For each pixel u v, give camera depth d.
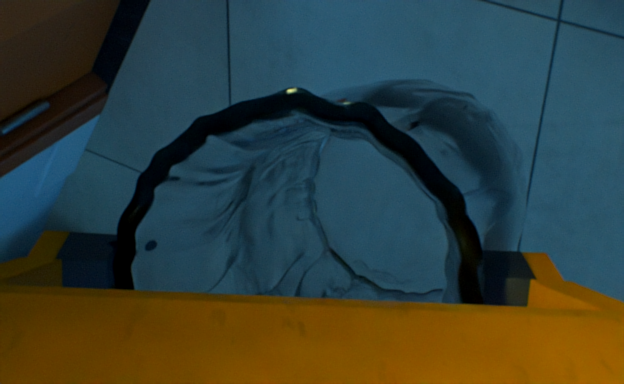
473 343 0.147
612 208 1.676
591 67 1.578
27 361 0.136
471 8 1.638
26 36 1.814
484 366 0.141
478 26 1.647
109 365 0.136
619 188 1.652
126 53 2.112
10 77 1.885
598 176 1.662
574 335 0.151
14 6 1.165
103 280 0.194
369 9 1.743
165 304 0.154
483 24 1.640
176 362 0.138
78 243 0.200
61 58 2.007
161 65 2.077
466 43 1.674
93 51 2.111
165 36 2.032
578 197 1.701
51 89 2.081
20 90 1.963
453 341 0.147
